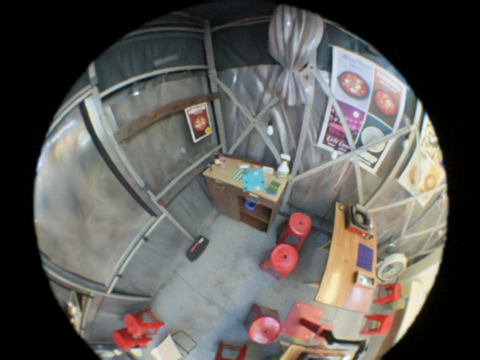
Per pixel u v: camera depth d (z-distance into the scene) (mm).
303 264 1407
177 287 1305
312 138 1102
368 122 439
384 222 1086
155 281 1267
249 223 1776
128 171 640
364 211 846
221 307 1159
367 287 502
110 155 460
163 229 1214
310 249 1519
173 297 1210
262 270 1428
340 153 804
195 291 1285
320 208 1758
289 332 864
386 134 369
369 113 382
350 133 589
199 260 1553
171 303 1152
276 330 666
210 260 1550
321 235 1623
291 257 1080
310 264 1390
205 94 820
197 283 1353
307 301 1093
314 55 274
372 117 383
